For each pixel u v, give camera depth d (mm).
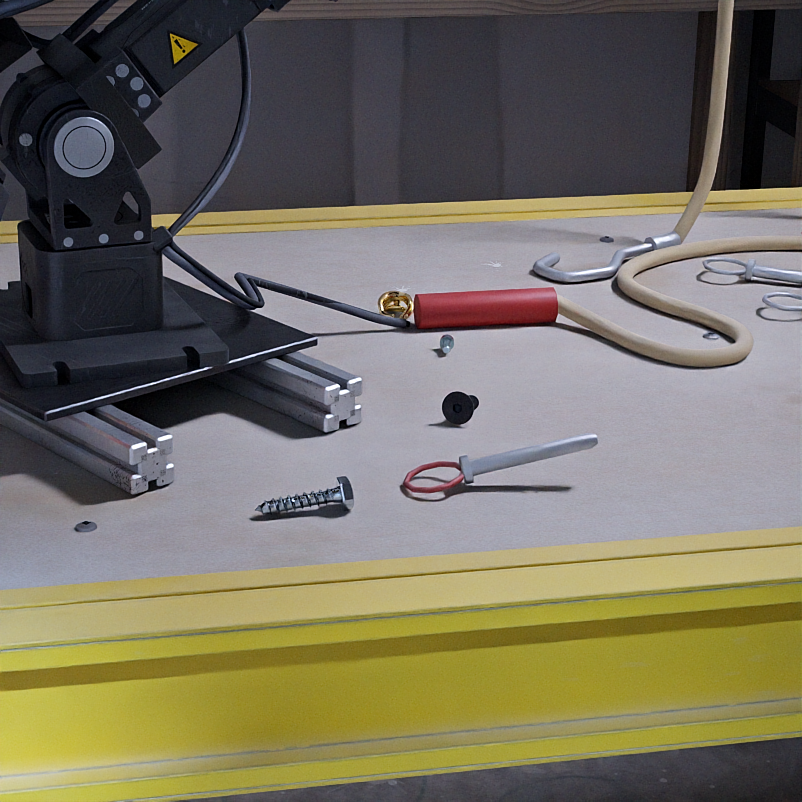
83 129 1172
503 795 2221
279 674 1021
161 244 1219
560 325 1400
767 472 1158
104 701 1005
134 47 1176
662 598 1013
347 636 982
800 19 3337
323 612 980
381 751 1038
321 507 1102
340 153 3251
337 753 1035
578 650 1054
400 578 1017
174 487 1124
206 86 3164
